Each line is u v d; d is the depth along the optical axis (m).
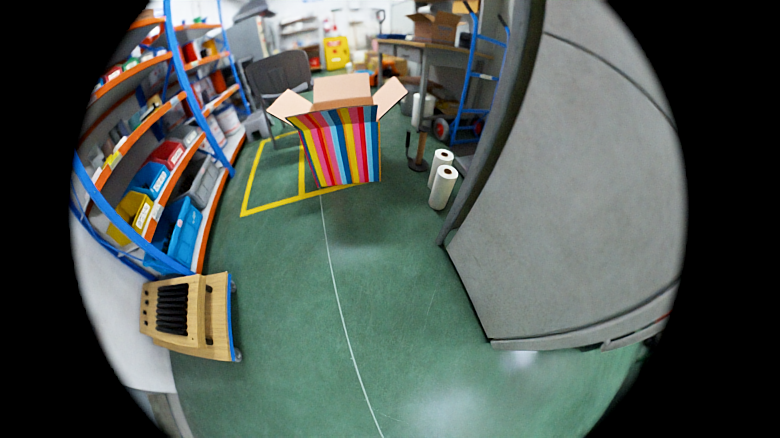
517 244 0.391
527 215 0.345
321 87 1.014
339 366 0.553
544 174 0.275
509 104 0.320
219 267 0.786
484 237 0.529
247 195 1.117
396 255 0.851
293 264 0.824
